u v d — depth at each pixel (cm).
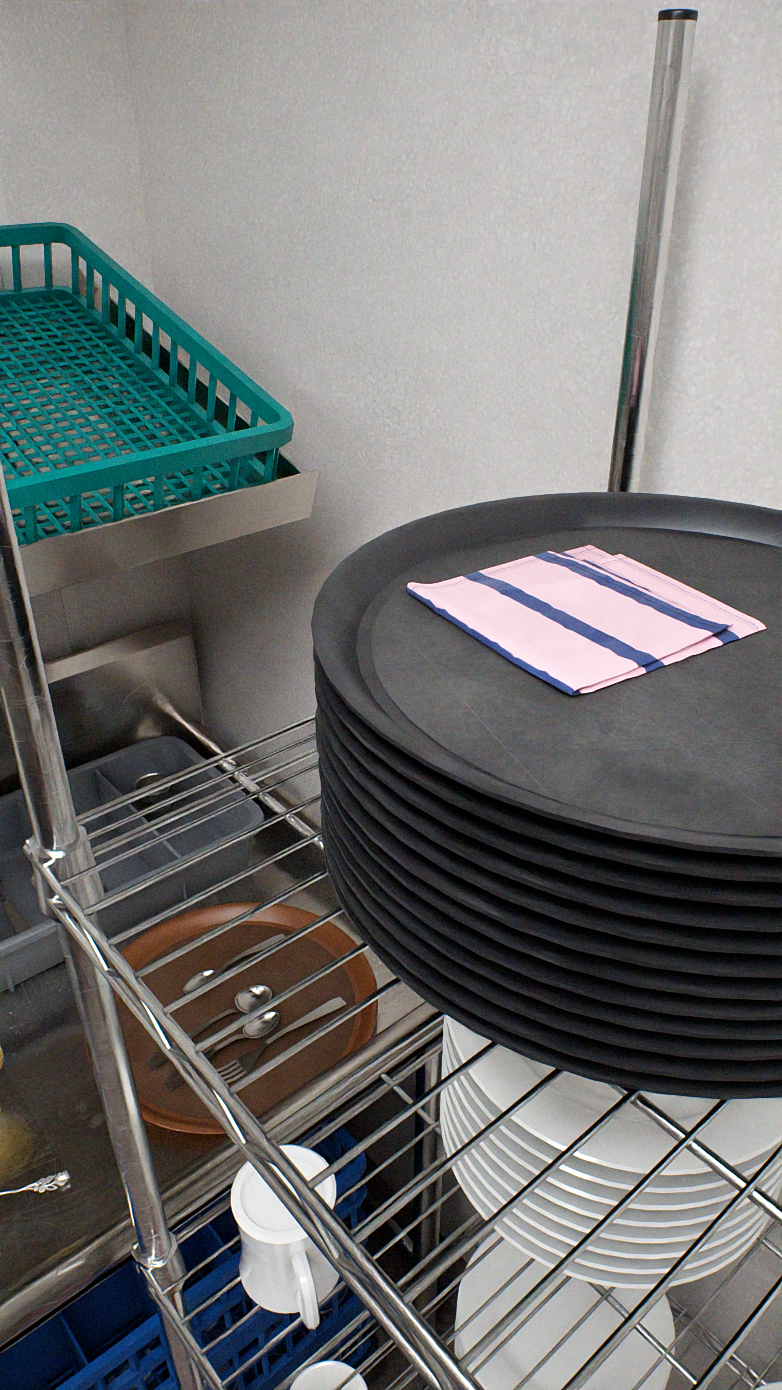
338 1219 35.5
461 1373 30.8
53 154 117.6
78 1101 106.5
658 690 42.9
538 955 36.2
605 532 59.7
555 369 84.4
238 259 115.2
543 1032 38.5
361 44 88.7
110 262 108.5
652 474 80.3
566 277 80.2
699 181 68.6
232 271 117.0
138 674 150.5
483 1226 34.8
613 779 37.1
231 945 126.7
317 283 105.4
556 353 83.7
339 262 101.4
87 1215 95.1
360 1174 122.5
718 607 49.9
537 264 82.0
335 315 104.9
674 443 77.7
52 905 53.3
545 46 74.2
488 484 95.6
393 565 53.7
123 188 124.8
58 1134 102.9
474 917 37.7
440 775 39.2
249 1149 40.1
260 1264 69.0
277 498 95.1
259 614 140.9
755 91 63.4
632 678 43.9
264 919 130.5
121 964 46.4
